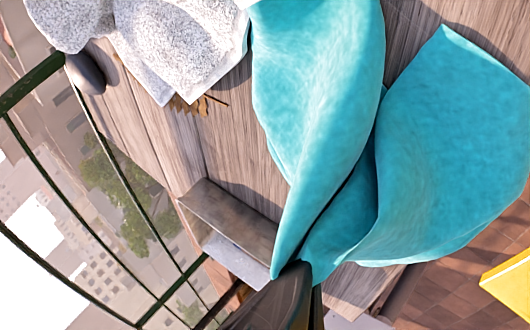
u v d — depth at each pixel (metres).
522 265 0.187
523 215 0.963
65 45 0.228
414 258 0.194
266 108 0.190
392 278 0.262
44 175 0.667
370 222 0.153
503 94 0.111
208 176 0.372
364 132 0.135
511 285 0.206
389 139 0.140
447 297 1.576
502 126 0.120
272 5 0.140
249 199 0.336
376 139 0.147
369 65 0.126
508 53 0.102
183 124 0.323
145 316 1.391
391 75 0.147
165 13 0.203
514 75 0.104
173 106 0.310
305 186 0.134
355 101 0.128
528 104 0.109
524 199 0.927
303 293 0.121
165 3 0.201
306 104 0.173
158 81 0.286
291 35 0.158
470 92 0.122
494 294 0.226
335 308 0.395
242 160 0.292
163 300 1.443
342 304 0.370
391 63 0.143
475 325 1.562
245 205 0.345
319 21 0.148
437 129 0.145
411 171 0.134
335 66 0.140
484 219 0.141
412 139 0.144
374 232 0.125
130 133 0.461
